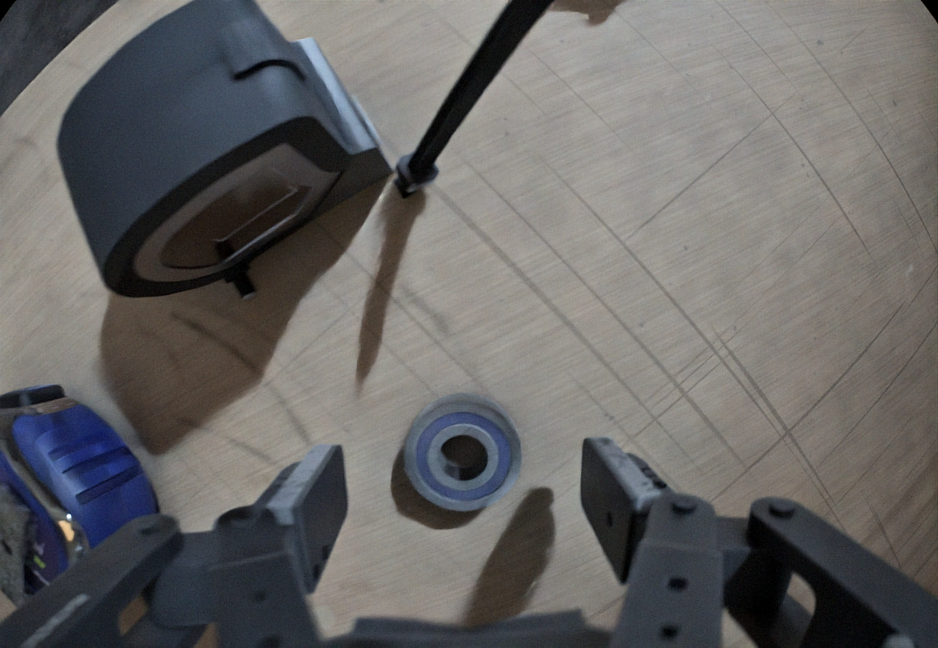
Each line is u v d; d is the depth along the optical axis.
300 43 0.101
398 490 0.145
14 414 0.105
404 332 0.139
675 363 0.140
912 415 0.142
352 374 0.141
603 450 0.108
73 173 0.074
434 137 0.102
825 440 0.143
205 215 0.090
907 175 0.130
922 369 0.140
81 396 0.143
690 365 0.140
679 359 0.140
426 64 0.128
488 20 0.126
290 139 0.080
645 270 0.136
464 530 0.147
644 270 0.136
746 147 0.131
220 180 0.079
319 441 0.143
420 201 0.134
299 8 0.125
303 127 0.079
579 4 0.125
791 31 0.124
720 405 0.141
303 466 0.102
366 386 0.141
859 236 0.133
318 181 0.109
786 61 0.126
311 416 0.142
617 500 0.093
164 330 0.139
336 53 0.128
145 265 0.091
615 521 0.093
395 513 0.146
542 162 0.132
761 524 0.069
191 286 0.124
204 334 0.139
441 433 0.131
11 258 0.136
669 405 0.141
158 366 0.141
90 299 0.138
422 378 0.141
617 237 0.135
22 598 0.099
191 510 0.147
